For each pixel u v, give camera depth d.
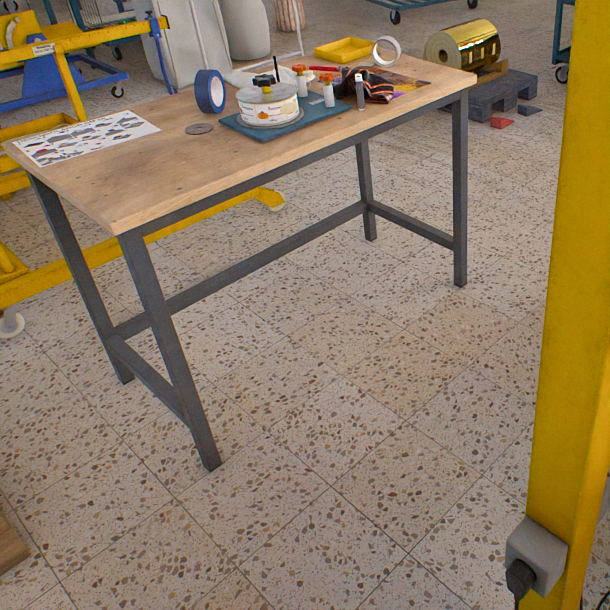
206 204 1.428
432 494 1.695
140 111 1.750
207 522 1.631
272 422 1.904
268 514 1.649
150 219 1.314
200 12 4.321
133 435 1.867
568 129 0.550
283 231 2.805
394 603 1.458
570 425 0.733
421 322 2.284
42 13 6.164
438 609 1.446
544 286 2.458
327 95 1.700
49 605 1.459
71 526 1.624
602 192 0.556
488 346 2.176
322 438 1.853
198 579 1.508
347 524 1.624
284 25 5.504
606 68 0.500
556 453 0.776
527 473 1.748
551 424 0.756
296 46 5.178
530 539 0.855
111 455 1.808
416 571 1.520
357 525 1.621
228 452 1.814
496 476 1.741
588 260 0.602
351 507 1.665
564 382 0.706
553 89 4.294
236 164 1.470
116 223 1.260
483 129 3.735
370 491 1.704
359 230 2.808
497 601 1.460
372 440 1.846
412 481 1.729
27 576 1.516
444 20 5.842
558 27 4.103
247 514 1.650
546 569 0.820
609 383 0.690
